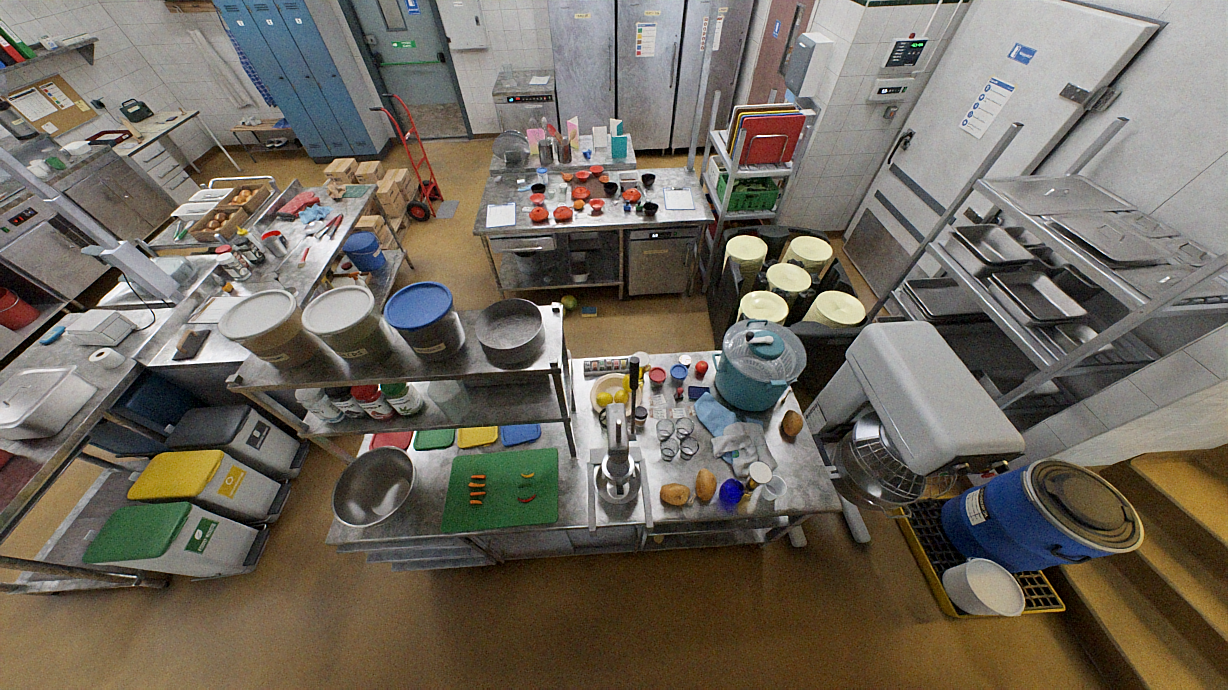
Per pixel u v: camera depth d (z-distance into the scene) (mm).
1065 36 1992
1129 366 1712
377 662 1906
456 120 5597
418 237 4182
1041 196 1855
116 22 4490
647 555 2178
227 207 2794
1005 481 1833
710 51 2632
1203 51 1605
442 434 1711
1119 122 1799
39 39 3739
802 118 2433
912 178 2979
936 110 2744
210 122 5349
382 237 3884
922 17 2605
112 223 3741
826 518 2281
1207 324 1634
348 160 4234
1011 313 1900
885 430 1558
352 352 1074
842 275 2435
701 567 2134
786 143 2529
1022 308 1847
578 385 1863
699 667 1866
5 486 1609
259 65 4410
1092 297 2004
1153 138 1759
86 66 4206
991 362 2204
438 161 5310
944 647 1894
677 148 5399
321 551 2229
